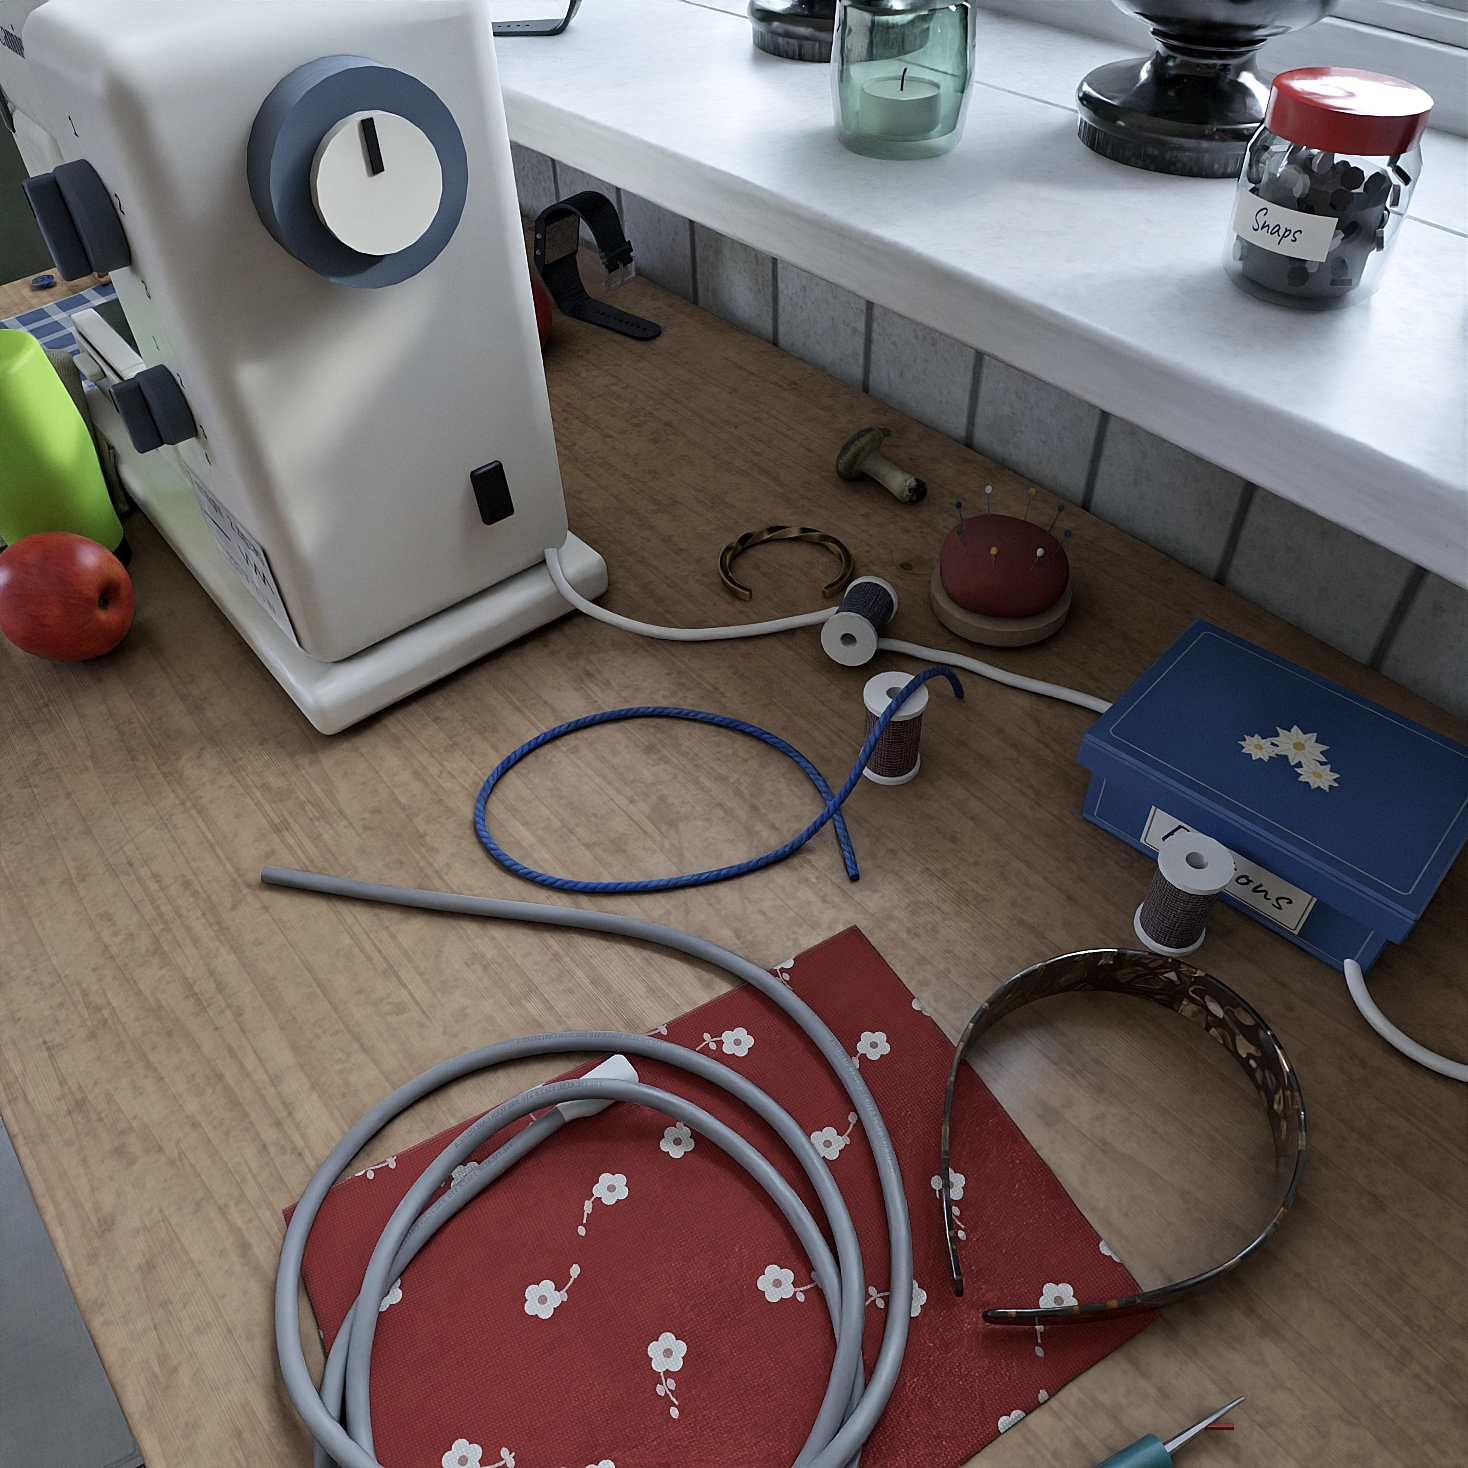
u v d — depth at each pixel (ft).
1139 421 1.324
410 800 1.719
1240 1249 1.223
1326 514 1.194
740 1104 1.364
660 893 1.586
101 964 1.528
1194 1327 1.170
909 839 1.638
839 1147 1.322
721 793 1.709
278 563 1.614
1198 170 1.627
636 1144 1.332
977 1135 1.325
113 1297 1.221
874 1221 1.260
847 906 1.561
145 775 1.772
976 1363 1.149
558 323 2.786
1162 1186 1.276
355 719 1.793
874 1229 1.254
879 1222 1.259
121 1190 1.306
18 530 1.969
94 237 1.328
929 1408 1.125
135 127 1.188
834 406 2.469
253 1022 1.461
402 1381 1.156
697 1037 1.426
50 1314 2.027
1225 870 1.401
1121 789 1.563
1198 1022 1.409
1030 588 1.829
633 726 1.812
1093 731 1.533
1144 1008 1.436
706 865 1.617
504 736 1.806
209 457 1.587
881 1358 1.132
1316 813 1.422
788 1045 1.416
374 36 1.286
